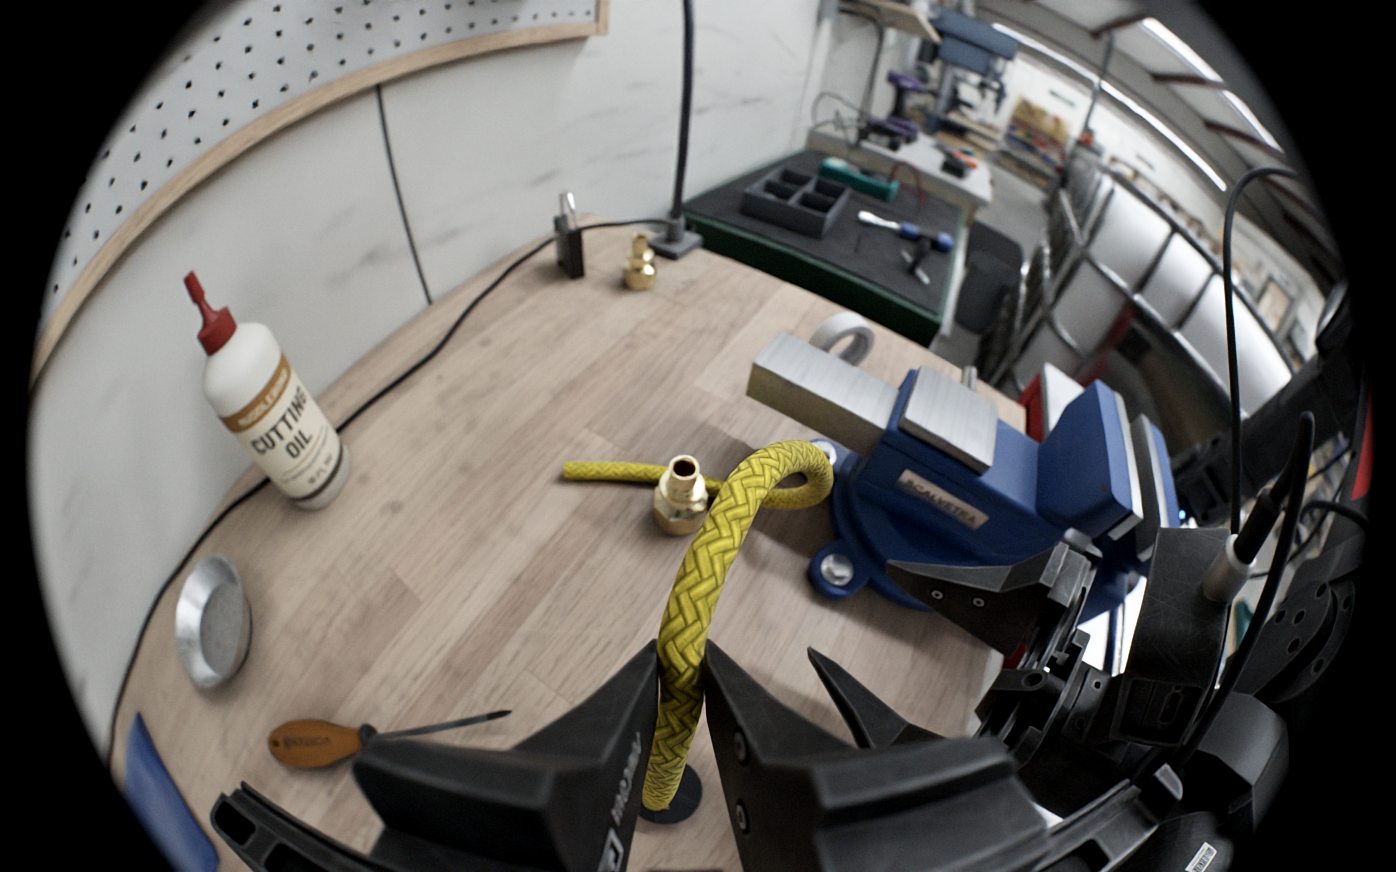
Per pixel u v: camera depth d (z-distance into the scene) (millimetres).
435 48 214
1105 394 193
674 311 422
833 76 978
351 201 265
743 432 341
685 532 283
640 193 634
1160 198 3265
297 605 215
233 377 156
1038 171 5752
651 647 107
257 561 224
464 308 406
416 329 384
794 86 833
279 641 196
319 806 138
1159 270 546
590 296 427
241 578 212
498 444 314
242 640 169
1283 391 106
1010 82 4793
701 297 440
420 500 279
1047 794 86
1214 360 515
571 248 411
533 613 246
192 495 211
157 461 165
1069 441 203
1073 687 99
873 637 255
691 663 100
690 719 103
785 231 646
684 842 176
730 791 77
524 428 325
